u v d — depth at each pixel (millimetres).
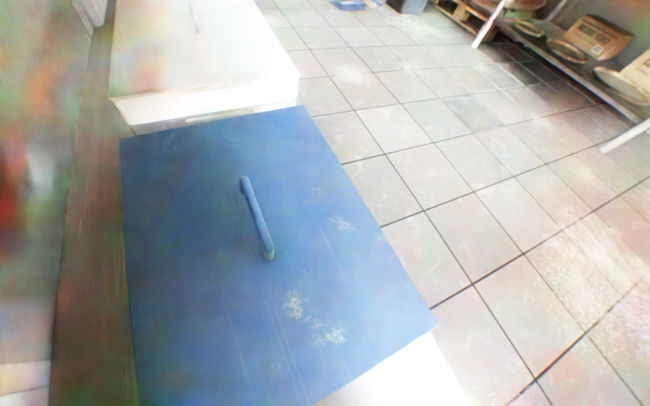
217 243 288
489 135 1240
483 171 1078
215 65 526
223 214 309
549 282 817
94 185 486
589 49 1608
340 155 994
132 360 345
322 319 260
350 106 1186
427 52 1674
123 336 359
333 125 1087
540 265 850
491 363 650
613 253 934
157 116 496
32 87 517
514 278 806
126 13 602
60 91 621
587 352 702
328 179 364
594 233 978
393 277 297
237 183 337
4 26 473
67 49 705
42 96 544
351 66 1397
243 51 573
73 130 640
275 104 595
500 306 745
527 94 1581
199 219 301
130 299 242
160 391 206
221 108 544
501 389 618
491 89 1528
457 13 2112
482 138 1215
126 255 264
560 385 641
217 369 222
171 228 289
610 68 1538
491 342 681
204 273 267
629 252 951
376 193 916
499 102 1452
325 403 353
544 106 1529
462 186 1006
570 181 1144
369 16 1880
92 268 403
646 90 1418
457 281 771
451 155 1102
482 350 666
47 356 383
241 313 251
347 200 349
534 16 1987
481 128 1262
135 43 533
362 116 1155
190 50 546
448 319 701
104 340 352
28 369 343
